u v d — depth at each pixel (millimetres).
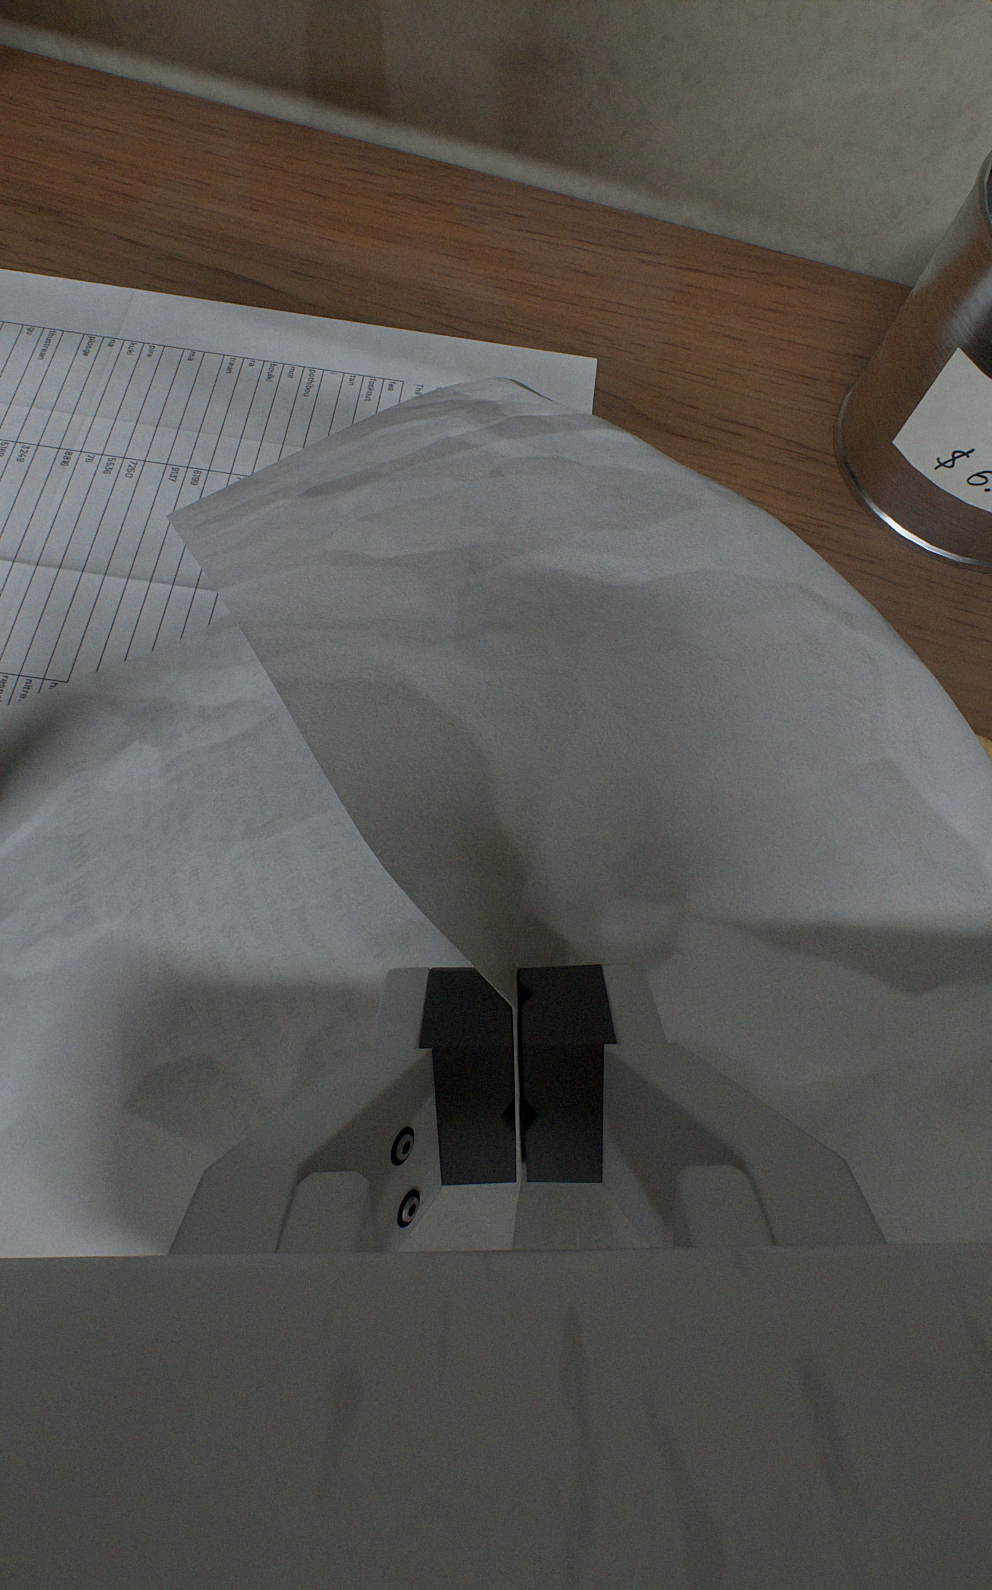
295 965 137
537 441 167
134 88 302
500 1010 89
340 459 184
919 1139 113
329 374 259
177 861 157
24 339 256
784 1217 62
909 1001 116
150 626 223
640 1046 83
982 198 193
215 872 150
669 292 282
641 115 270
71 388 250
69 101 297
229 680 199
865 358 277
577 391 263
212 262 273
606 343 272
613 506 146
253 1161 69
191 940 144
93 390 250
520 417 180
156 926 149
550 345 270
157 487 239
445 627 124
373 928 135
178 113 299
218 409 251
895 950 117
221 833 156
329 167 294
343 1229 62
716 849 117
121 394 250
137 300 264
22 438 242
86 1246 137
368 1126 76
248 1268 51
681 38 249
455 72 275
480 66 271
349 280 275
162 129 295
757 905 117
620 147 281
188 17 283
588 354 270
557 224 291
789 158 269
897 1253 51
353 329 266
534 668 120
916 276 291
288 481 183
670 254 289
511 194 295
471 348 267
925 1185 112
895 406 231
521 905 103
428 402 199
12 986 155
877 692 127
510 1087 86
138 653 220
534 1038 85
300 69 287
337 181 291
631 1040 83
